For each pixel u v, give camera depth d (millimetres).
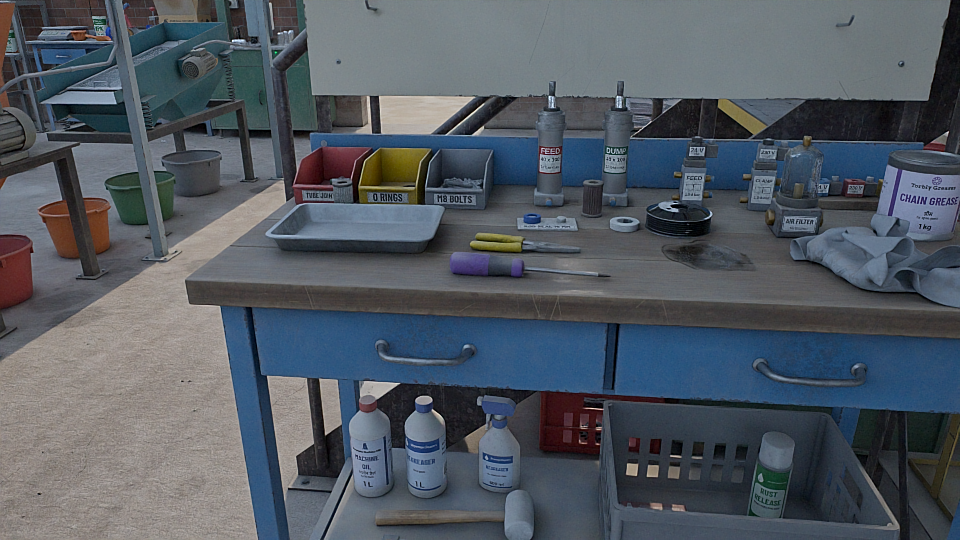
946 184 1056
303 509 1779
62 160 3035
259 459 1113
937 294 893
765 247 1072
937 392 934
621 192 1278
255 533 1702
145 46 4370
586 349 971
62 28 6358
